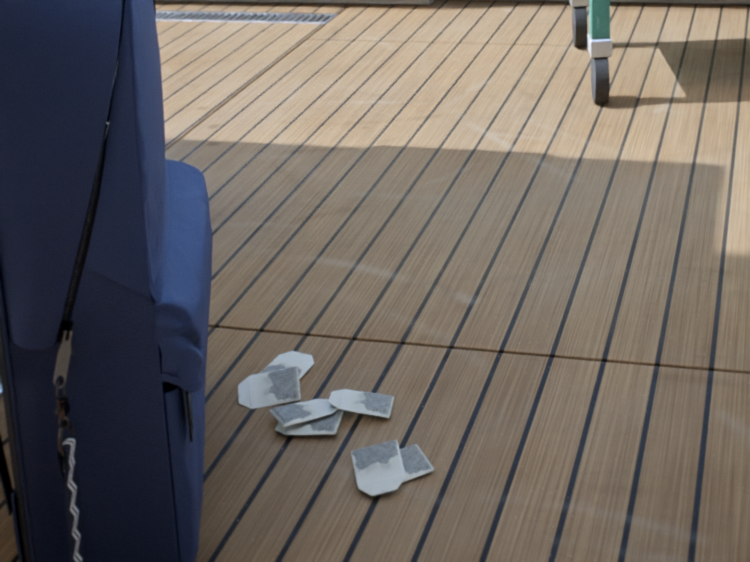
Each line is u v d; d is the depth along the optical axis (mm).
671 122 1984
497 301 1440
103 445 961
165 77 2347
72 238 906
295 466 1150
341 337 1379
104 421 957
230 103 2179
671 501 1076
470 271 1516
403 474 1115
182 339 957
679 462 1129
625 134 1942
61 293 910
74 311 919
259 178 1837
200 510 1052
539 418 1208
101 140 908
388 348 1349
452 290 1471
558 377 1277
